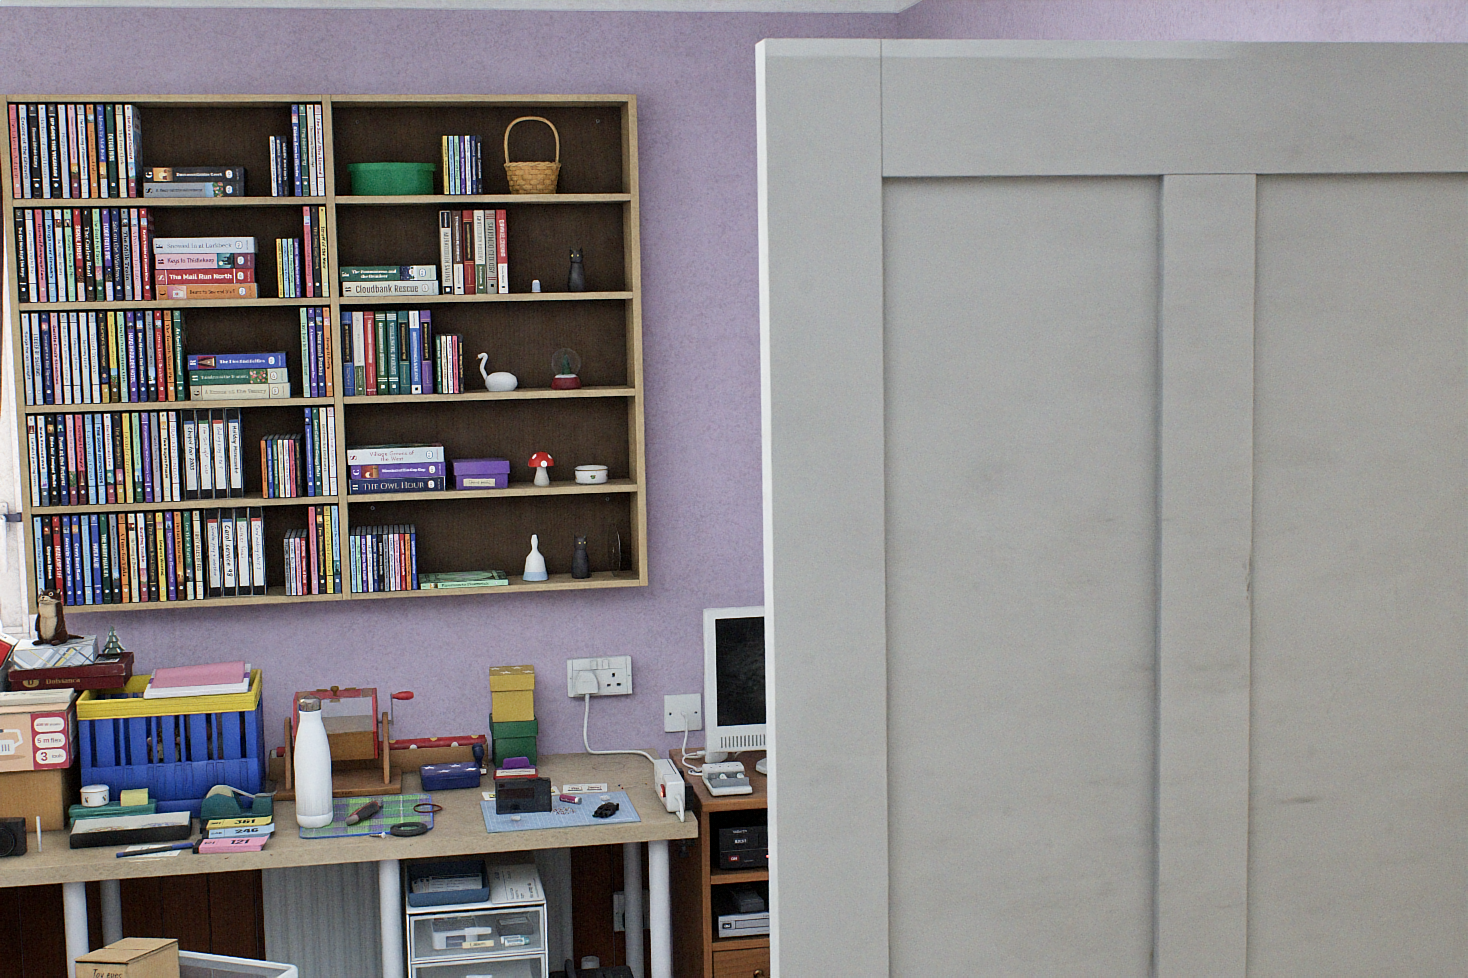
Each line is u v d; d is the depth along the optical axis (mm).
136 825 3712
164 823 3679
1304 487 1795
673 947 4354
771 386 1676
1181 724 1783
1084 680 1775
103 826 3698
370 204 4027
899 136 1674
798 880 1730
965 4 3781
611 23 4154
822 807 1726
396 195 3992
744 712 4055
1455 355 1809
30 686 3812
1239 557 1776
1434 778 1853
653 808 3800
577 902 4339
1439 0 2103
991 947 1786
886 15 4264
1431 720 1846
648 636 4315
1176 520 1761
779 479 1687
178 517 3957
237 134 4030
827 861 1733
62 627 3845
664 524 4294
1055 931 1797
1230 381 1756
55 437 3902
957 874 1772
